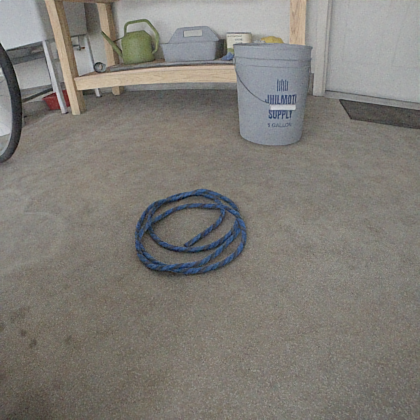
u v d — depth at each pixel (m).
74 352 0.405
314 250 0.563
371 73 1.562
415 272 0.477
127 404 0.337
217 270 0.542
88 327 0.446
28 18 1.333
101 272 0.554
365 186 0.749
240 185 0.792
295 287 0.491
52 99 1.846
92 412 0.326
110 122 1.408
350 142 1.016
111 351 0.408
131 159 0.990
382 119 1.236
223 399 0.339
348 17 1.414
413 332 0.378
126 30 1.633
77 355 0.400
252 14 1.485
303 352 0.385
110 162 0.986
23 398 0.339
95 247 0.618
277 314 0.449
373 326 0.400
